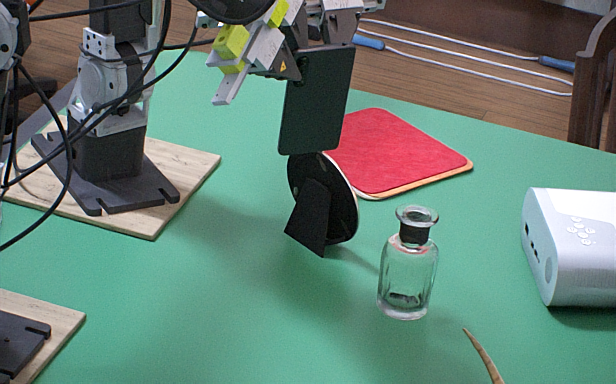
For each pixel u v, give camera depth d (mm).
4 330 1894
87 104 2176
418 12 4973
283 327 2000
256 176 2310
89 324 1959
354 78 4618
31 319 1920
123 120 2199
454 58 4810
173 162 2300
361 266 2139
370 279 2114
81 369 1880
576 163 2453
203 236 2158
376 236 2207
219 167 2321
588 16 4803
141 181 2224
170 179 2258
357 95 2565
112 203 2166
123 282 2044
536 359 2000
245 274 2092
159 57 2604
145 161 2272
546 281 2096
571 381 1967
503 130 2519
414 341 2005
